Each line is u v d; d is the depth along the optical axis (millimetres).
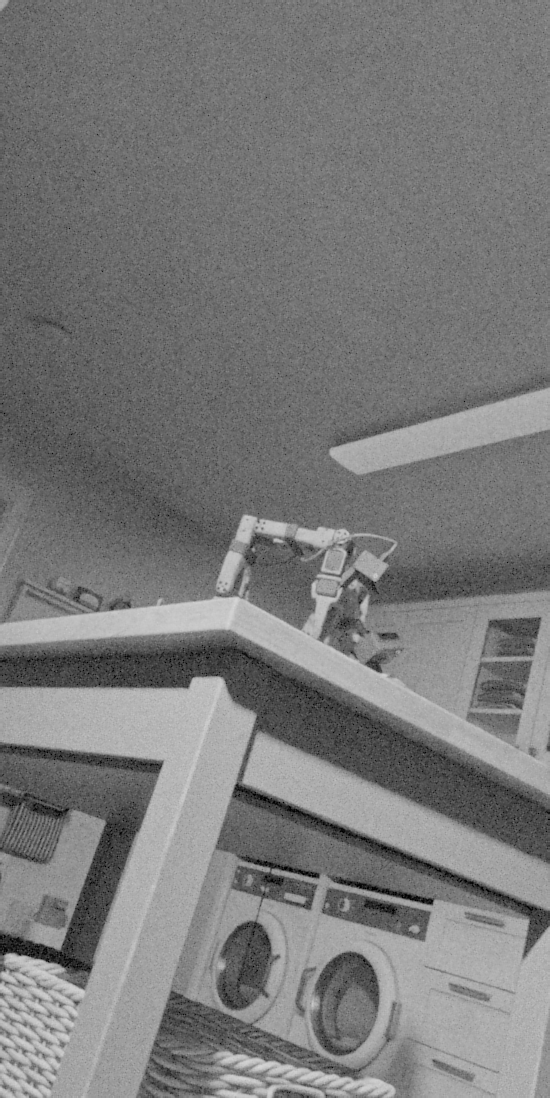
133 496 5099
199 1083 1112
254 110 2514
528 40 2109
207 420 4173
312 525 4886
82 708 1296
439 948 3511
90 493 4945
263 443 4218
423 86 2296
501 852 1325
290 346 3467
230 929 4344
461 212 2631
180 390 3998
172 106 2583
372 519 4612
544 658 4138
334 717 1169
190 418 4202
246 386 3814
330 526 4832
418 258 2849
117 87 2578
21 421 4750
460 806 1286
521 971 1387
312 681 1118
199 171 2780
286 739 1121
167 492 5040
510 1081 1325
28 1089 1282
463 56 2192
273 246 2989
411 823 1228
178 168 2794
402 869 1312
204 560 5329
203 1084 1115
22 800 4453
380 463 3925
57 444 4863
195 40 2365
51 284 3548
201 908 5066
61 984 1328
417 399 3544
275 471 4439
